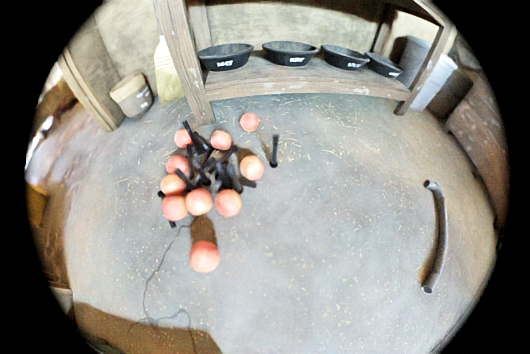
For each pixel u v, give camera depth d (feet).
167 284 1.079
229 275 1.165
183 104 2.565
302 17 2.036
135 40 1.670
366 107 2.608
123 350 0.589
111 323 0.732
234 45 2.010
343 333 0.880
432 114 2.936
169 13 0.815
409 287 1.013
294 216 1.456
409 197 1.555
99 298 0.844
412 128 2.364
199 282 1.118
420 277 1.044
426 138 2.250
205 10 1.606
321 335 0.890
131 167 1.765
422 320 0.776
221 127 2.153
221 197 1.261
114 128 2.246
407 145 2.075
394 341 0.736
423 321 0.765
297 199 1.552
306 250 1.284
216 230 1.371
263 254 1.267
